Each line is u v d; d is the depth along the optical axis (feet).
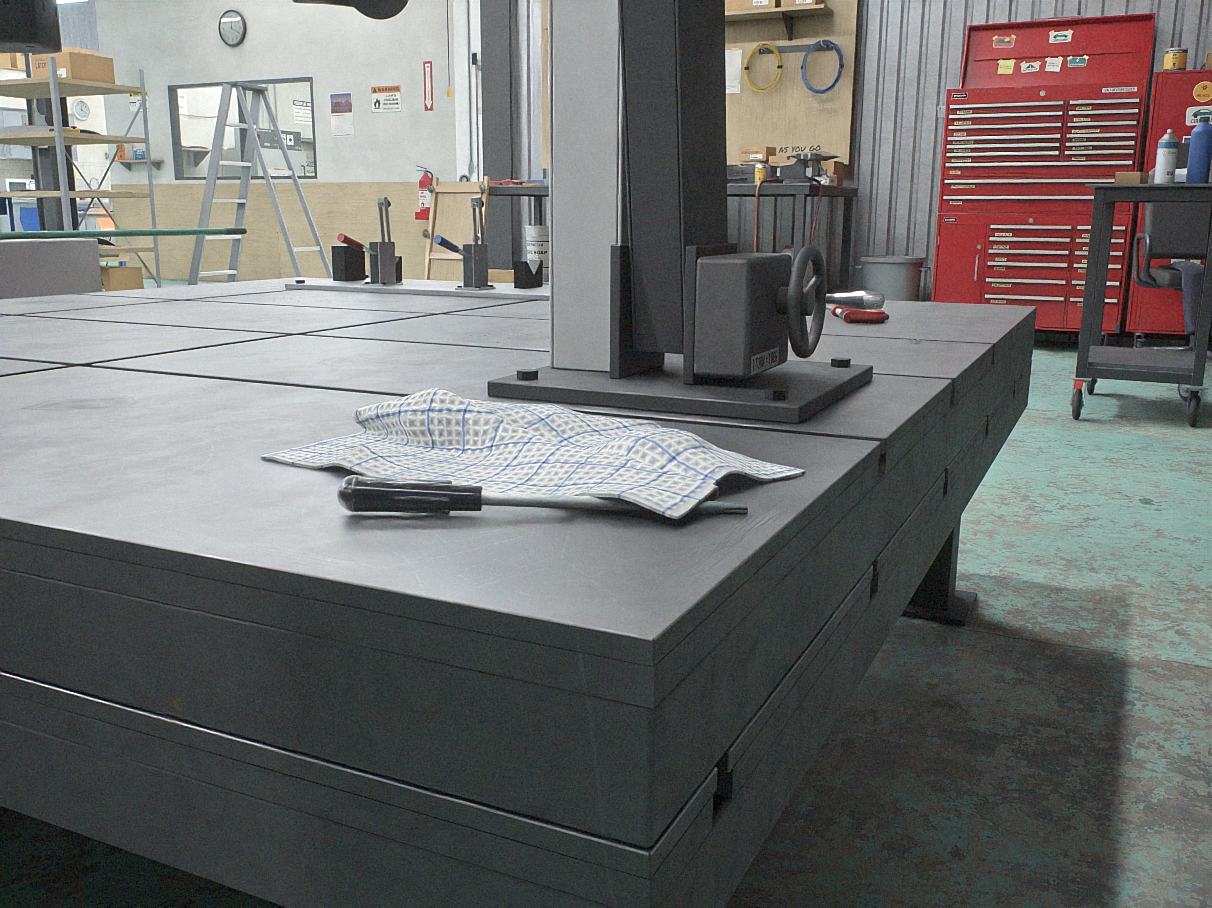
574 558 1.923
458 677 1.735
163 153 39.650
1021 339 6.412
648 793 1.623
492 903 1.797
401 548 1.974
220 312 6.460
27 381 3.852
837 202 24.253
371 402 3.469
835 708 2.737
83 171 56.784
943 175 21.020
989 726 5.666
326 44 35.648
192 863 2.114
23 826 4.702
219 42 37.548
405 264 35.954
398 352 4.690
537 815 1.721
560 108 3.657
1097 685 6.165
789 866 4.444
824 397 3.384
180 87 38.679
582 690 1.636
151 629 2.033
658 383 3.542
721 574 1.842
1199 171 13.107
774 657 2.163
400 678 1.789
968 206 20.928
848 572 2.712
